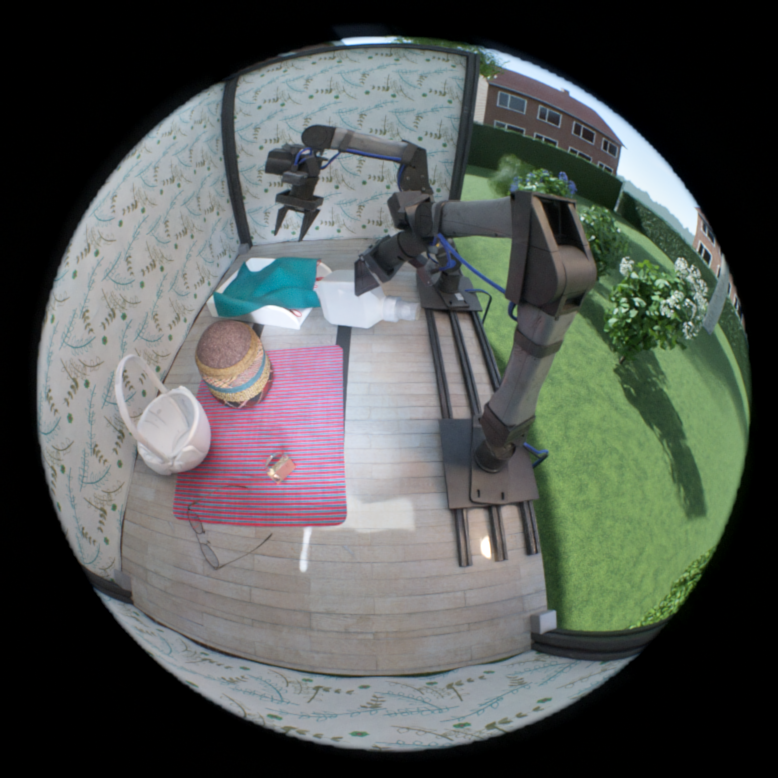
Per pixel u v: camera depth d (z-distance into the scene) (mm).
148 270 507
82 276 260
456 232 367
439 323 803
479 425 575
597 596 1037
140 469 486
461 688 244
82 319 298
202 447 471
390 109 652
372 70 493
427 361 716
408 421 614
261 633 344
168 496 465
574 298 283
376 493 520
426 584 426
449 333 781
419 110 656
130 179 282
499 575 434
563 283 238
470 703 187
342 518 486
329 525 476
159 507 447
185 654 211
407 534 478
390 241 509
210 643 303
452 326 788
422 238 476
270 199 917
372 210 1007
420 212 421
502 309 2341
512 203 237
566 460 1541
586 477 1475
